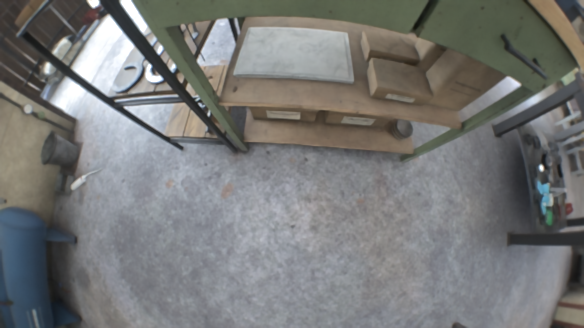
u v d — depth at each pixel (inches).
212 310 27.57
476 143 37.39
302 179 34.75
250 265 30.34
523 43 5.40
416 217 32.60
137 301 26.79
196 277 29.33
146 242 30.72
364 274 29.81
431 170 35.31
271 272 30.05
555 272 23.02
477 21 6.00
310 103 19.56
